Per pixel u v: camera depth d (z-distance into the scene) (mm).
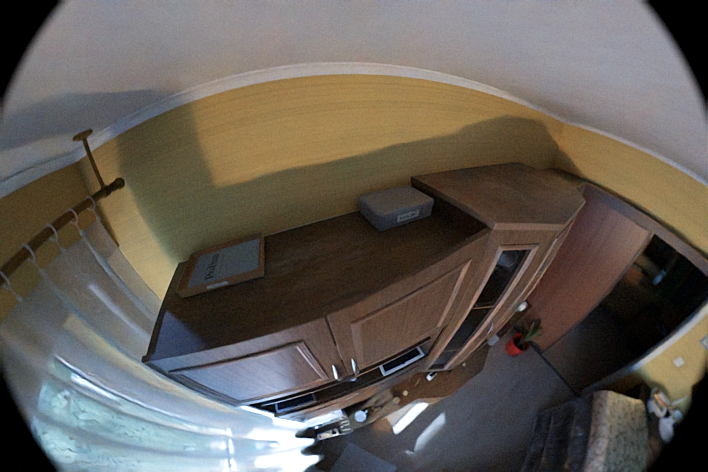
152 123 294
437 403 1502
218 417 372
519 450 849
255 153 459
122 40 54
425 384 1330
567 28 71
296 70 373
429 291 445
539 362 1524
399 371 862
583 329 1596
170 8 57
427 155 672
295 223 619
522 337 1737
